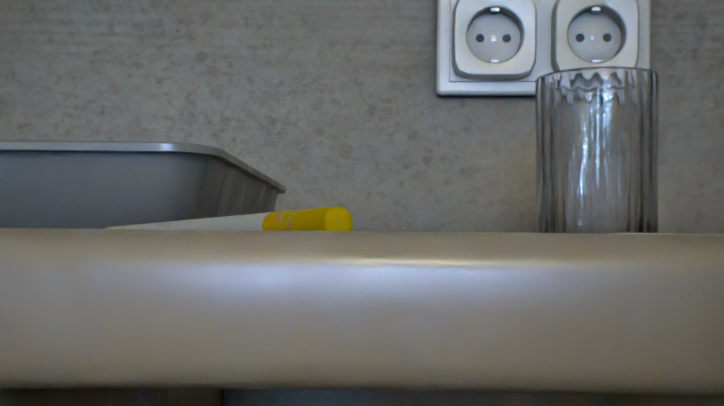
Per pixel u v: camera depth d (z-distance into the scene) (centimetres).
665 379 19.0
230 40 77.6
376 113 77.1
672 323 19.0
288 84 77.4
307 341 19.2
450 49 76.0
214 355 19.2
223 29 77.7
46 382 19.5
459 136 76.8
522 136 76.7
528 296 19.1
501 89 75.9
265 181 59.0
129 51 77.8
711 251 19.2
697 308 19.0
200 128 77.4
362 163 76.9
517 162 76.6
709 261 19.1
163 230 19.9
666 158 76.3
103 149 44.0
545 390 19.3
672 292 19.0
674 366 19.0
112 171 44.7
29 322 19.3
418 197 76.7
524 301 19.1
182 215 45.3
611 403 69.3
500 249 19.3
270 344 19.2
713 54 76.6
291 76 77.4
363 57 77.3
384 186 76.8
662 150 76.4
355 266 19.2
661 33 76.8
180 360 19.2
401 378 19.2
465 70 74.7
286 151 77.1
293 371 19.2
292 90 77.3
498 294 19.1
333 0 77.6
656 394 19.3
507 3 74.8
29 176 44.9
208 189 46.9
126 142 44.0
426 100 77.0
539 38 75.9
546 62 75.8
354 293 19.2
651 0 76.9
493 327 19.1
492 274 19.1
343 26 77.5
